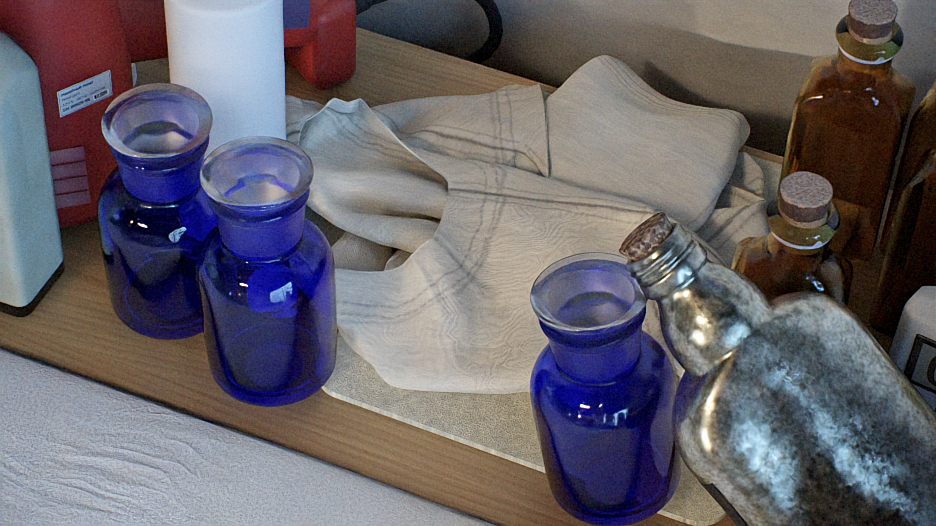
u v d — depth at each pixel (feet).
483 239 3.100
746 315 2.580
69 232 3.244
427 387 2.996
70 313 3.129
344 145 3.307
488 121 3.348
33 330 3.103
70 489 2.863
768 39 3.501
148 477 2.882
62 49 2.991
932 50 3.386
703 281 2.591
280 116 3.094
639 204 3.131
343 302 3.054
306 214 3.282
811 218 2.712
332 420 3.008
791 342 2.594
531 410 3.021
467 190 3.171
